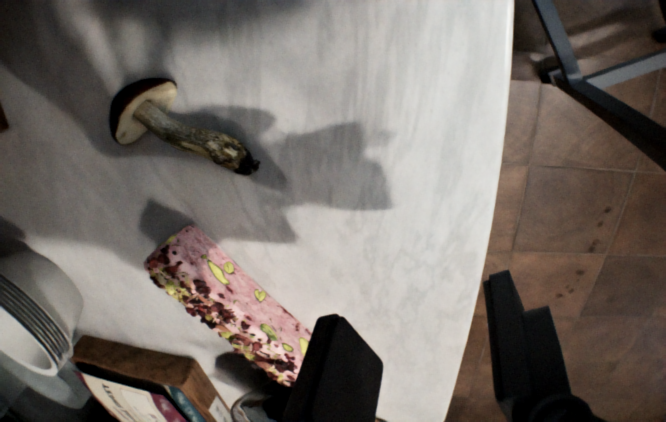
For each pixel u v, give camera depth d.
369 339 0.233
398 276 0.197
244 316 0.201
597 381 1.465
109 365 0.285
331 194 0.176
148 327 0.279
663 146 0.363
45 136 0.186
